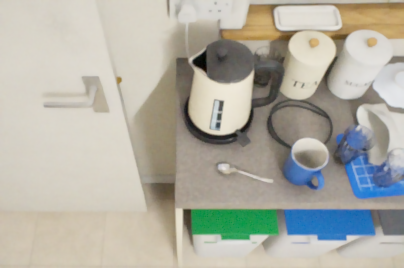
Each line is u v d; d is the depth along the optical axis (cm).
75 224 182.1
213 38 102.8
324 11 99.2
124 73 116.5
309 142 86.8
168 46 105.7
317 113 99.8
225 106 84.8
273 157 94.5
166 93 125.5
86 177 146.0
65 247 177.3
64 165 136.4
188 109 99.2
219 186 91.4
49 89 95.7
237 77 78.4
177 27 99.4
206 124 91.8
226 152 95.4
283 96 102.5
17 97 99.0
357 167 92.4
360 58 89.2
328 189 90.4
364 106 95.3
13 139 119.4
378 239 137.7
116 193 161.1
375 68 89.8
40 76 91.1
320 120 98.9
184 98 102.9
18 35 79.1
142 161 172.2
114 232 180.0
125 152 126.7
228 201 89.6
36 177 146.5
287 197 89.7
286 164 88.5
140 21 97.7
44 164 135.8
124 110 107.3
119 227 181.0
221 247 151.7
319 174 82.8
